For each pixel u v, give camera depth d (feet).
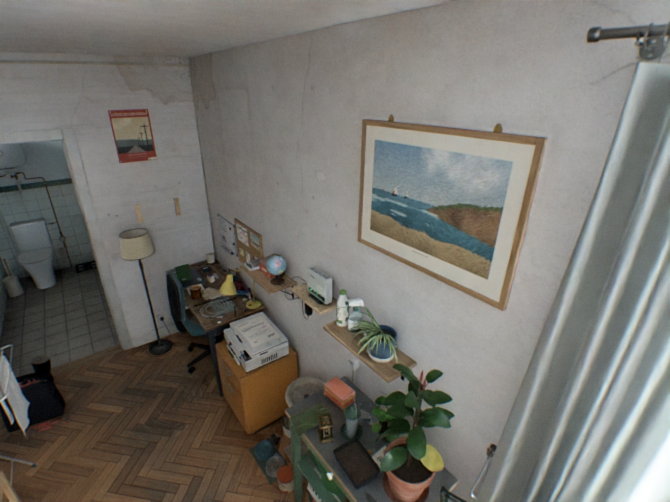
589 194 2.968
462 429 4.838
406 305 5.143
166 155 10.240
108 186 9.597
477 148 3.633
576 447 3.390
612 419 2.777
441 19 3.638
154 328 11.770
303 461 6.655
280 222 7.703
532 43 3.026
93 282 15.352
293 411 6.149
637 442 2.582
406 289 5.062
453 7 3.504
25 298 14.105
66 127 8.607
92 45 6.816
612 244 2.732
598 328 2.606
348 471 5.050
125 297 10.857
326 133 5.656
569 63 2.847
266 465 7.765
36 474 7.577
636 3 2.425
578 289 2.843
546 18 2.894
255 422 8.424
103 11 3.900
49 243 15.397
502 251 3.691
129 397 9.622
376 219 5.140
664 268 2.240
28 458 7.911
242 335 8.330
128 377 10.300
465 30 3.468
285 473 7.331
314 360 8.031
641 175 2.503
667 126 2.058
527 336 3.741
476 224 3.859
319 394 6.501
